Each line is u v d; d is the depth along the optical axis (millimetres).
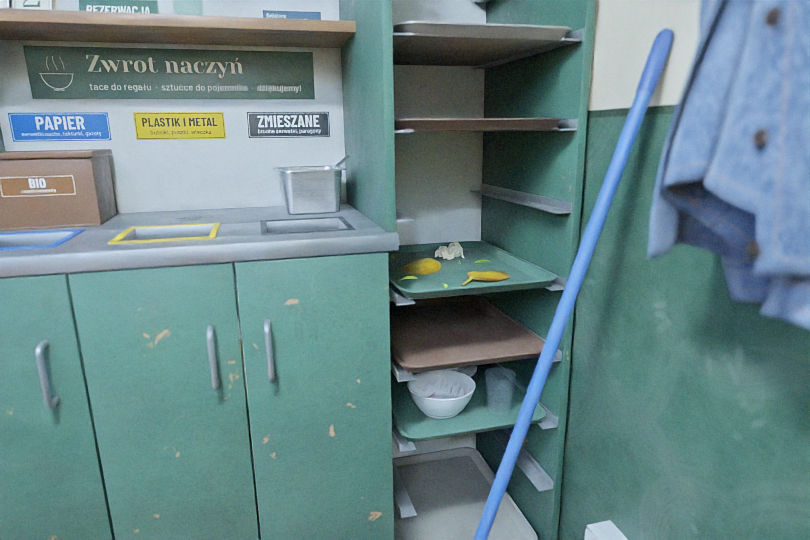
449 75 1419
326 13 1307
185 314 917
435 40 995
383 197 995
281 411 1005
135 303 893
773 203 504
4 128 1198
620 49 949
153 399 939
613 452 1062
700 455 842
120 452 947
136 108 1253
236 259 916
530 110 1215
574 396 1186
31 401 889
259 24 1077
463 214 1524
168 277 896
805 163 490
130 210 1303
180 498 996
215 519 1025
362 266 976
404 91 1399
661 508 939
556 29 993
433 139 1449
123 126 1256
